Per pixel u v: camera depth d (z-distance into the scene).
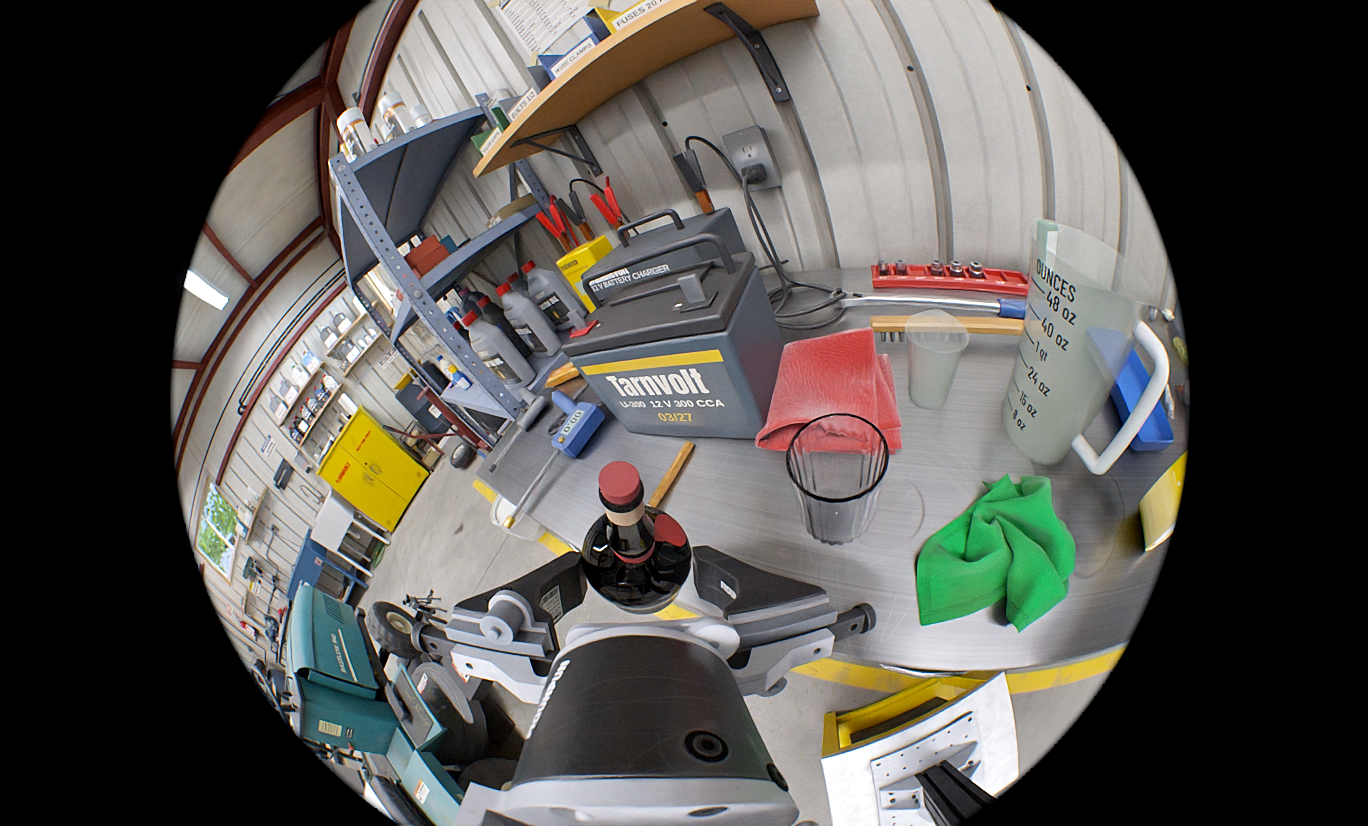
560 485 0.409
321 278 1.594
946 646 0.118
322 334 1.665
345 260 0.522
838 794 0.159
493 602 0.082
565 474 0.421
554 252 0.807
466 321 0.589
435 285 0.719
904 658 0.130
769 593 0.107
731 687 0.054
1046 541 0.098
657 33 0.190
